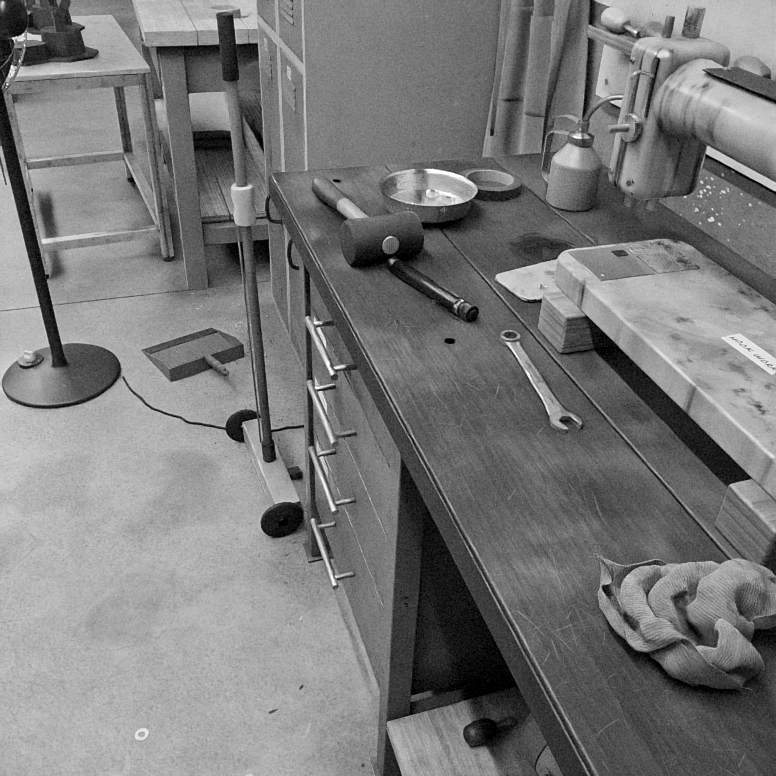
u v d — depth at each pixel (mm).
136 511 1920
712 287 879
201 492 1982
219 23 1393
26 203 2059
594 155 1228
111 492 1970
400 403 824
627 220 1239
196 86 2476
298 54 1775
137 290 2814
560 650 582
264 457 1959
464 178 1251
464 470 741
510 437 784
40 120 4327
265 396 1859
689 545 673
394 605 1133
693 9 793
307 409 1580
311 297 1415
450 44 1804
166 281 2877
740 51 1105
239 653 1603
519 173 1393
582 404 834
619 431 800
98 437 2143
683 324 810
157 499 1956
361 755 1436
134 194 3527
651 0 1269
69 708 1491
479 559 652
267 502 1961
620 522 692
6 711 1482
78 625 1644
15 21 1776
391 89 1819
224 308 2732
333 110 1805
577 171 1221
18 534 1845
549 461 756
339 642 1633
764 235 1141
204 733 1460
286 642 1628
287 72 1914
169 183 3648
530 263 1104
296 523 1858
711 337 791
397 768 1382
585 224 1220
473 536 672
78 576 1750
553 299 916
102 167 3783
